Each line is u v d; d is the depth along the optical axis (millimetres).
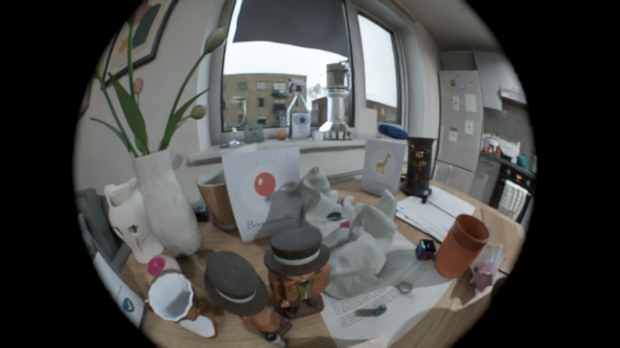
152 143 318
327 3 496
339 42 631
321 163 619
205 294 110
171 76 280
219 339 52
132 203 105
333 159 638
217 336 55
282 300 85
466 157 816
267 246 224
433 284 100
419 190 347
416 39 653
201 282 126
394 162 340
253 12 407
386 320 80
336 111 603
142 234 111
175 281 74
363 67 756
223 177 298
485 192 599
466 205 242
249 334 73
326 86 563
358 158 697
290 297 84
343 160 662
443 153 1102
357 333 74
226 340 55
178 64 276
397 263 165
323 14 528
